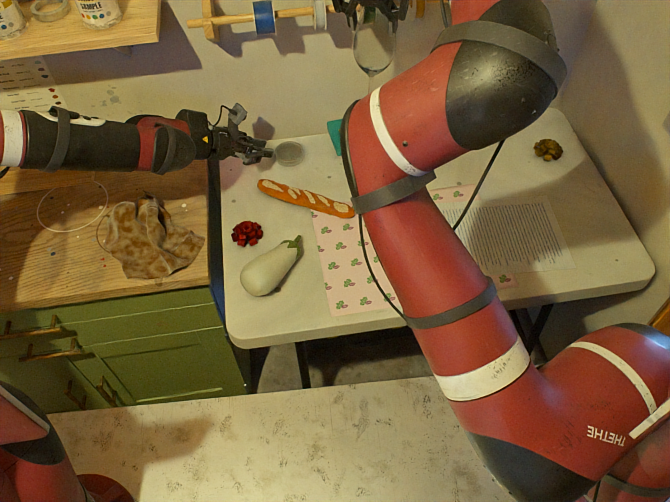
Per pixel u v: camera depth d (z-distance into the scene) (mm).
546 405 610
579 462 604
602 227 1268
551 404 614
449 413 1013
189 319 1346
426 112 527
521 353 613
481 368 595
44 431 589
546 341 1851
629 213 1301
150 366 1519
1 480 643
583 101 1431
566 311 1682
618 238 1248
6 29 1014
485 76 488
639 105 1211
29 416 560
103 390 1485
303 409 1023
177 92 1334
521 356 611
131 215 1232
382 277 1199
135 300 1250
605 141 1358
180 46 1241
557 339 1768
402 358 1889
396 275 605
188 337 1413
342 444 984
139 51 1235
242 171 1397
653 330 705
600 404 626
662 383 649
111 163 961
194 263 1207
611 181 1356
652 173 1199
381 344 1922
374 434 993
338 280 1196
